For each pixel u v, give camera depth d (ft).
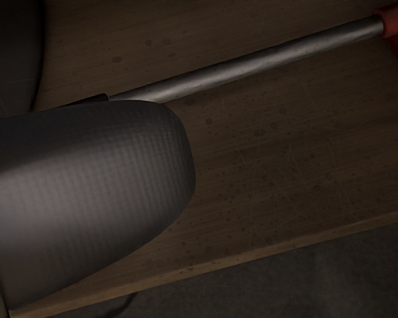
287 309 2.781
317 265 2.839
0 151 0.377
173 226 2.171
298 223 2.142
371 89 2.299
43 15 2.485
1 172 0.370
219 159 2.246
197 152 2.262
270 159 2.232
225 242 2.137
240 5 2.469
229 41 2.416
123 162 0.389
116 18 2.491
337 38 1.999
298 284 2.815
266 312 2.783
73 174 0.379
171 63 2.401
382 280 2.795
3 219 0.370
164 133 0.403
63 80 2.409
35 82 2.372
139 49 2.433
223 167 2.234
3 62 2.390
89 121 0.394
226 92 2.339
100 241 0.391
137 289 2.147
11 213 0.371
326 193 2.172
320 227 2.132
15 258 0.376
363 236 2.870
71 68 2.426
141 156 0.394
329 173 2.197
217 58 2.393
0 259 0.373
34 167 0.374
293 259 2.856
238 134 2.275
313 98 2.304
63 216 0.380
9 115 2.314
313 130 2.259
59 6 2.531
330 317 2.756
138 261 2.137
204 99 2.336
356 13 2.417
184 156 0.413
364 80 2.314
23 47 2.413
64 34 2.483
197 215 2.179
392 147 2.214
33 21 2.458
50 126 0.392
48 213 0.377
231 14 2.458
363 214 2.137
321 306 2.775
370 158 2.206
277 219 2.152
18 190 0.371
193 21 2.460
